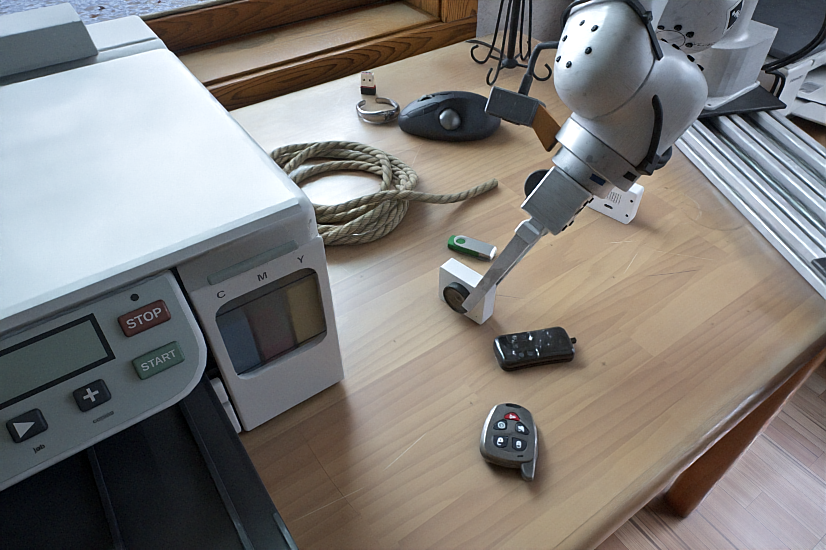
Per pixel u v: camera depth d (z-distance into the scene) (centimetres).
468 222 65.5
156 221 34.2
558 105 85.4
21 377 29.3
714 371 50.4
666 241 63.0
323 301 41.8
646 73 40.1
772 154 70.6
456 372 50.4
